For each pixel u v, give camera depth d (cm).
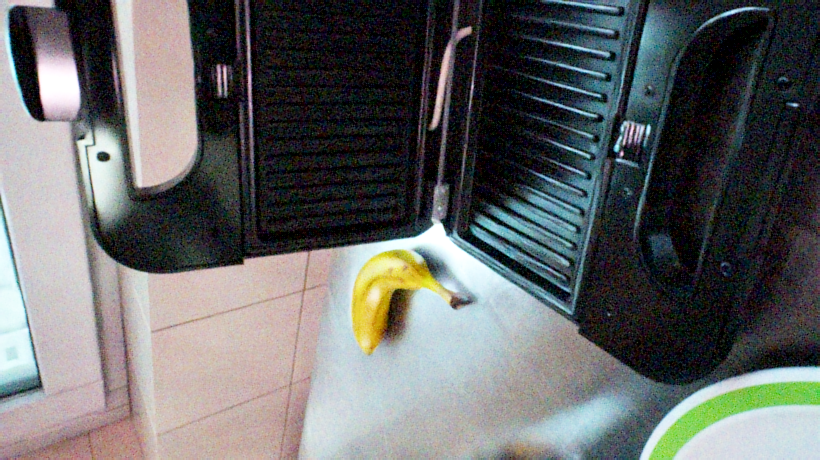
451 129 37.8
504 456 44.4
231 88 30.3
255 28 30.1
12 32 27.8
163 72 51.6
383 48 33.8
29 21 27.8
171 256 32.0
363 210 37.2
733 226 23.3
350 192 36.4
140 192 30.5
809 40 20.1
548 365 38.8
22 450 91.4
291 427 98.3
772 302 26.3
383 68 34.3
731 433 27.1
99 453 95.3
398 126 36.2
